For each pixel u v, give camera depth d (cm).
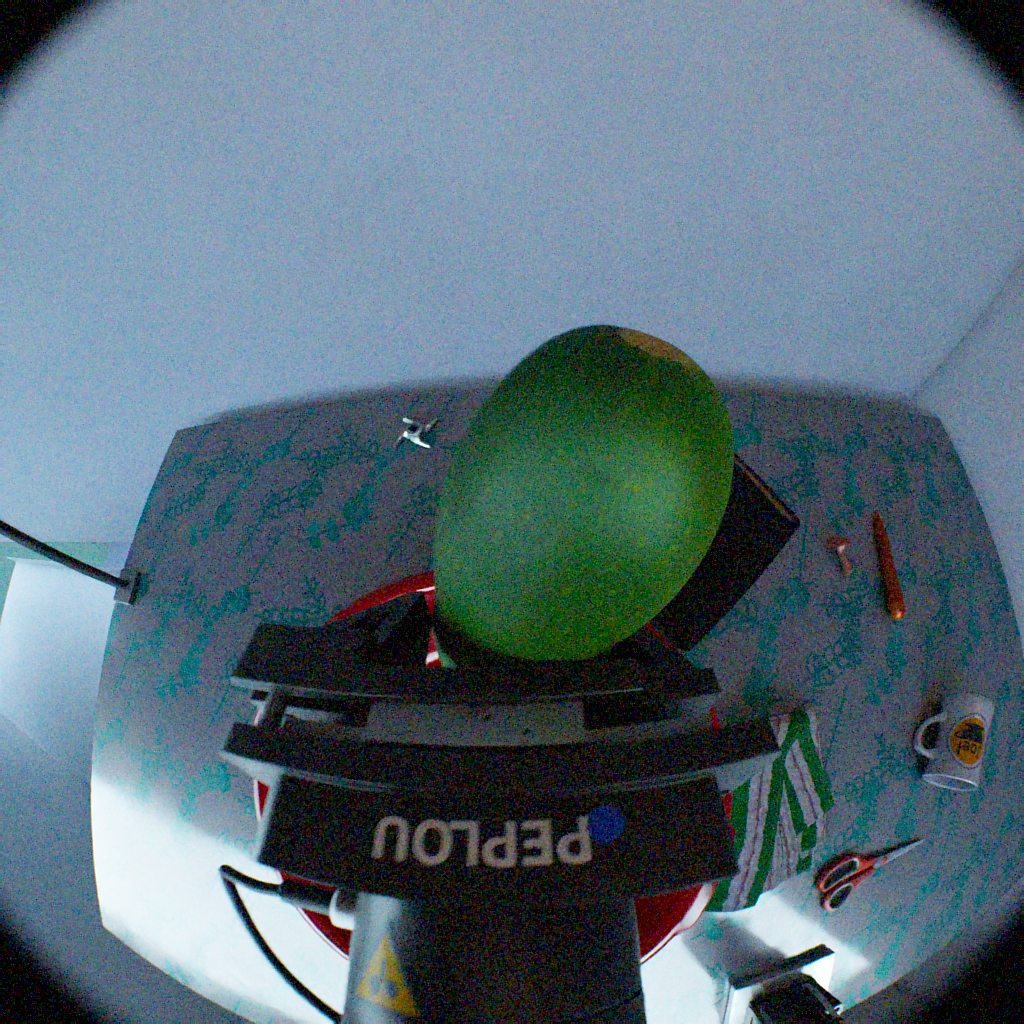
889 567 37.4
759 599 40.1
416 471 51.5
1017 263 21.8
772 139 25.4
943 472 45.2
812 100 19.3
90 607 183.8
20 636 170.3
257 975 19.4
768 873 23.4
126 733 34.7
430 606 32.0
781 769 28.4
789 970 16.2
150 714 36.4
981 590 34.3
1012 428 33.4
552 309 52.4
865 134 20.1
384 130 28.0
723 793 6.0
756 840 24.9
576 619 5.3
